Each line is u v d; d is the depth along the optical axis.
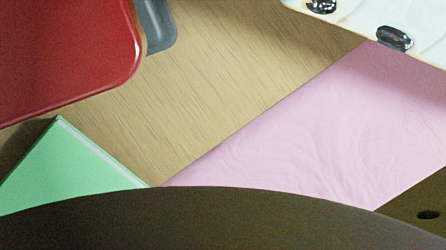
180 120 0.465
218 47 0.460
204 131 0.467
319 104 0.468
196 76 0.461
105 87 0.378
